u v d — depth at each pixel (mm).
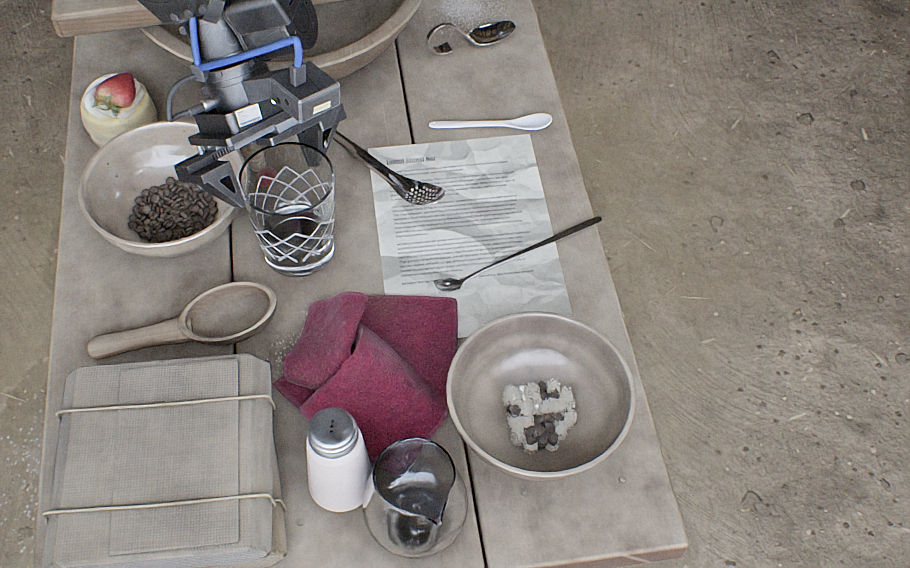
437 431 963
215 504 845
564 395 946
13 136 1965
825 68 2096
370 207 1112
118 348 992
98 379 910
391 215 1106
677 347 1720
